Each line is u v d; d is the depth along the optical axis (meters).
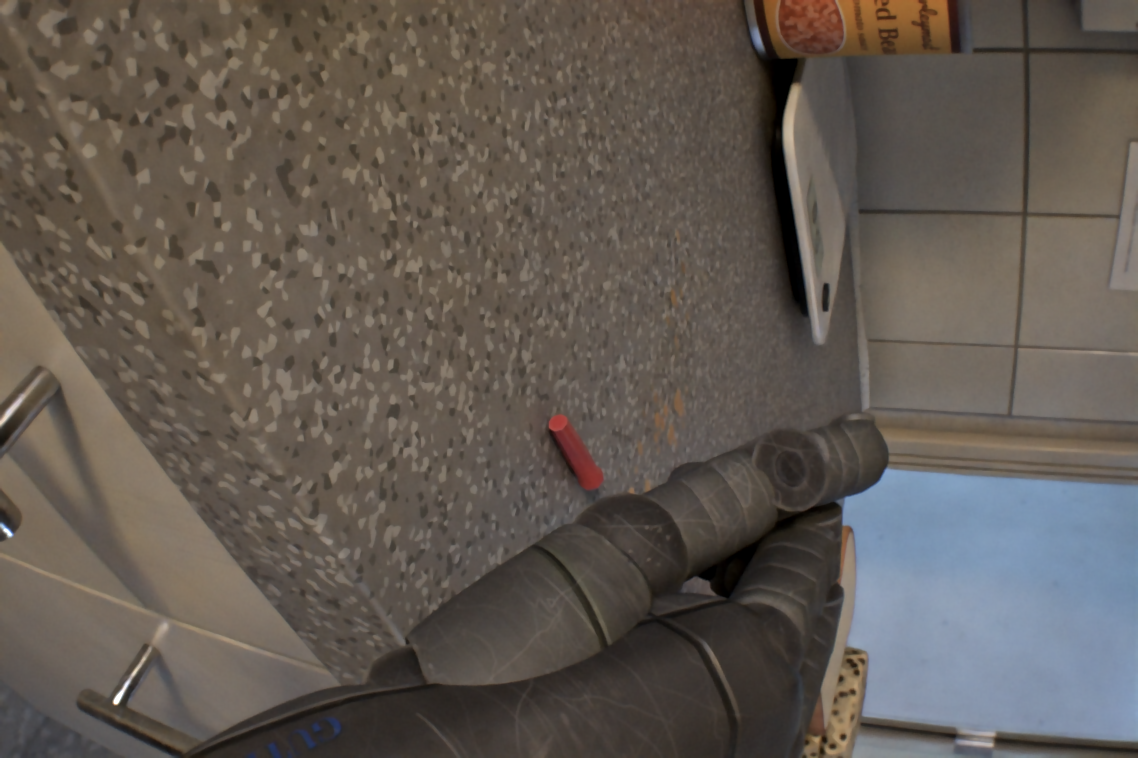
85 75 0.119
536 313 0.245
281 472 0.161
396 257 0.188
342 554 0.176
